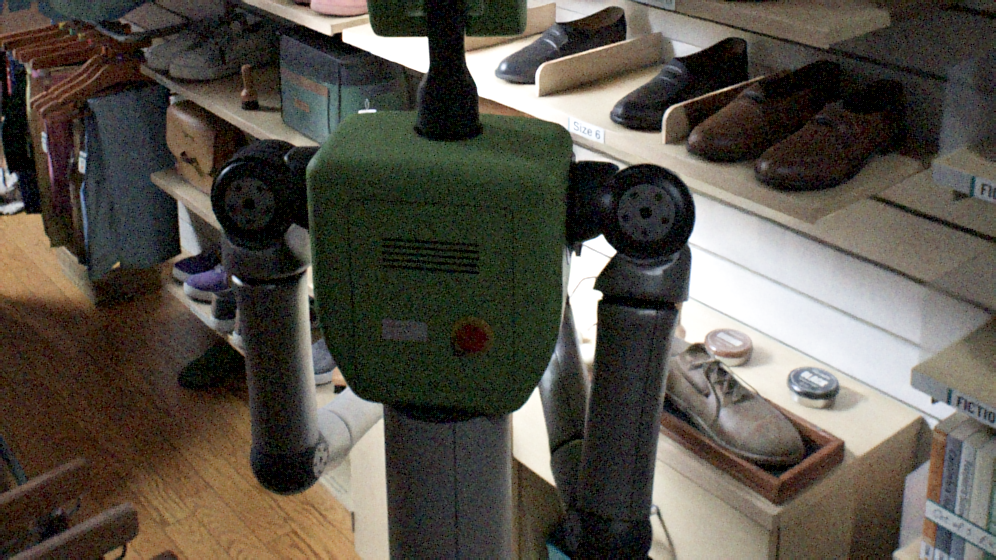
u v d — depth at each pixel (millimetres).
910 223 1654
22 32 3409
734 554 1572
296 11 2312
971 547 1430
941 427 1439
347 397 1648
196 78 2839
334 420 1556
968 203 1577
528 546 2005
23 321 3568
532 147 1288
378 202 1259
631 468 1269
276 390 1420
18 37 3403
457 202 1244
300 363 1427
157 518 2706
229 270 1390
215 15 3007
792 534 1543
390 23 1331
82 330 3511
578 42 1903
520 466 1961
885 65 1652
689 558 1644
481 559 1374
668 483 1650
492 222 1242
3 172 3310
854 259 1741
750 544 1545
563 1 2140
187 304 3053
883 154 1559
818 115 1519
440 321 1286
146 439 2993
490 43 2067
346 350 1319
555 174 1232
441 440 1318
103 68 3086
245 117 2610
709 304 1992
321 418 1550
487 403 1306
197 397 3167
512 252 1248
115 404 3143
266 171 1356
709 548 1608
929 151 1570
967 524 1427
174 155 3264
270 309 1393
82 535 924
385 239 1270
